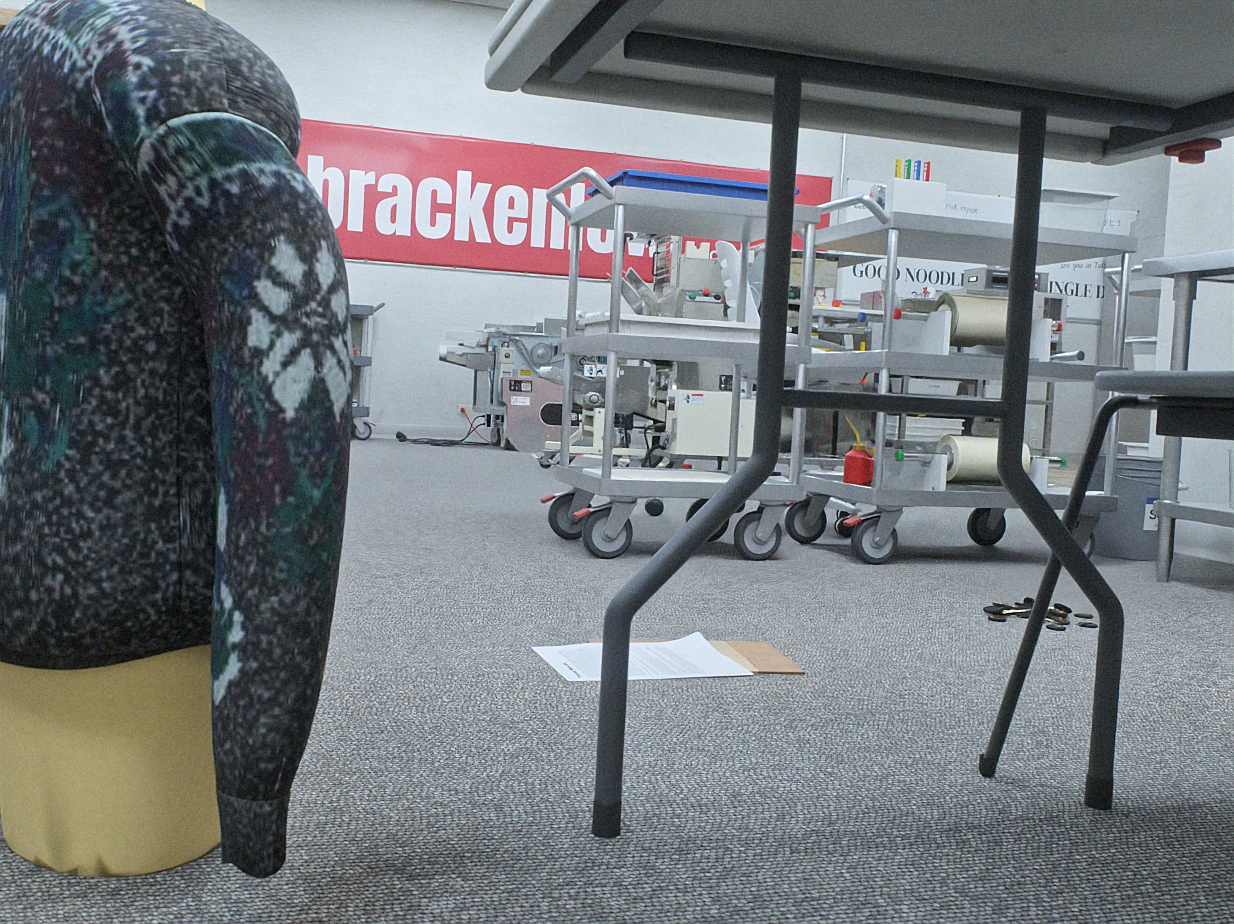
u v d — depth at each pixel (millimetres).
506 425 7475
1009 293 1181
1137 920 968
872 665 1866
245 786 824
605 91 1216
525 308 8538
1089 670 1914
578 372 7752
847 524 3021
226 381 869
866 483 3189
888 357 2972
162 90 819
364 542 2963
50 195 879
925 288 8643
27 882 930
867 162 9208
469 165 8345
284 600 834
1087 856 1104
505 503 4136
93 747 934
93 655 920
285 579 836
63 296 886
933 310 3238
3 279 897
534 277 8541
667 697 1602
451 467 5766
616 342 2820
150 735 945
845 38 1054
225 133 839
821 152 9095
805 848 1087
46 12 898
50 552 878
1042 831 1163
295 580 838
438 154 8281
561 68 1102
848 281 9217
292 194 863
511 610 2166
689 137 8793
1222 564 3454
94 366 892
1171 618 2461
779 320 1099
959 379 9562
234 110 845
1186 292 2947
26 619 884
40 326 888
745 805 1193
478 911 921
